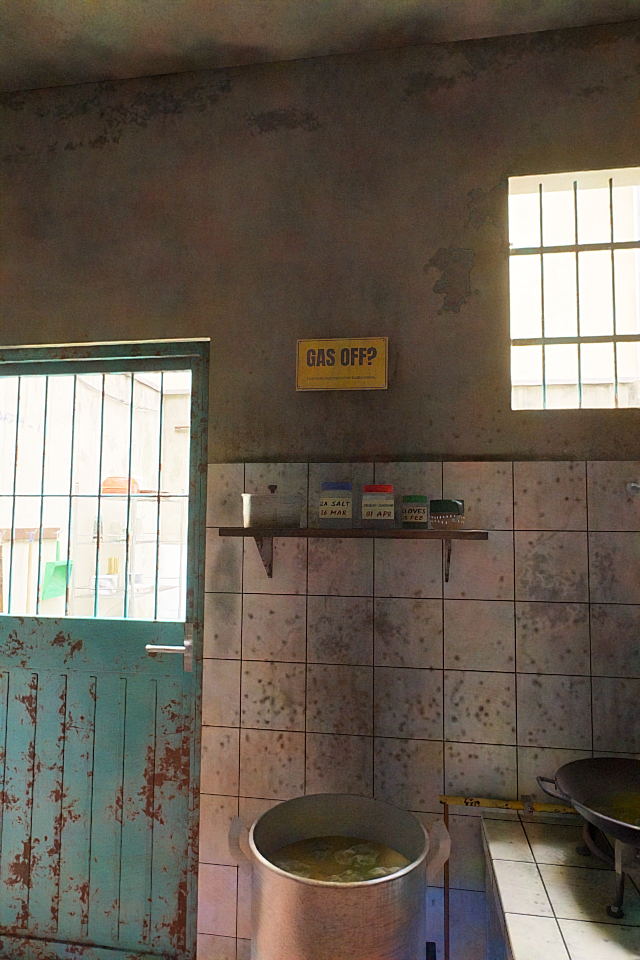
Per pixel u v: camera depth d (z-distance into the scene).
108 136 2.017
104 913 1.900
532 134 1.794
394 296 1.825
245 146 1.937
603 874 1.376
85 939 1.904
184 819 1.867
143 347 1.973
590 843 1.335
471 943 1.661
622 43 1.771
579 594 1.682
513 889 1.317
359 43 1.863
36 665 1.981
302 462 1.836
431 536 1.522
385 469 1.792
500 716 1.691
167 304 1.940
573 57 1.790
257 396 1.870
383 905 1.234
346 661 1.768
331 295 1.856
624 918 1.223
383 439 1.798
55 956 1.901
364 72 1.891
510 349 1.759
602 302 6.542
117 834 1.908
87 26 1.809
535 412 1.735
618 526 1.678
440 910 1.680
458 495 1.753
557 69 1.795
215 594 1.846
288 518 1.644
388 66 1.880
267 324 1.882
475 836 1.679
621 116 1.757
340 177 1.879
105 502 4.575
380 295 1.832
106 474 4.591
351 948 1.210
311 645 1.789
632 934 1.175
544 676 1.681
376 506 1.595
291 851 1.532
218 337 1.905
